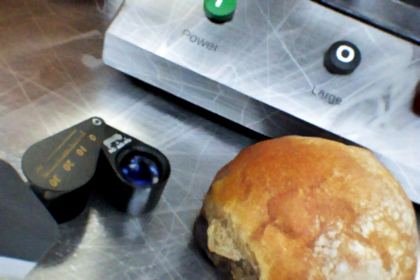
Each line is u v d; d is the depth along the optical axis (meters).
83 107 0.246
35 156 0.179
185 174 0.233
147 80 0.259
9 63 0.254
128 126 0.246
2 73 0.247
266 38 0.255
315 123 0.242
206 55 0.248
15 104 0.233
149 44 0.247
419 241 0.250
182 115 0.267
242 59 0.250
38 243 0.061
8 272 0.060
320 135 0.246
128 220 0.203
